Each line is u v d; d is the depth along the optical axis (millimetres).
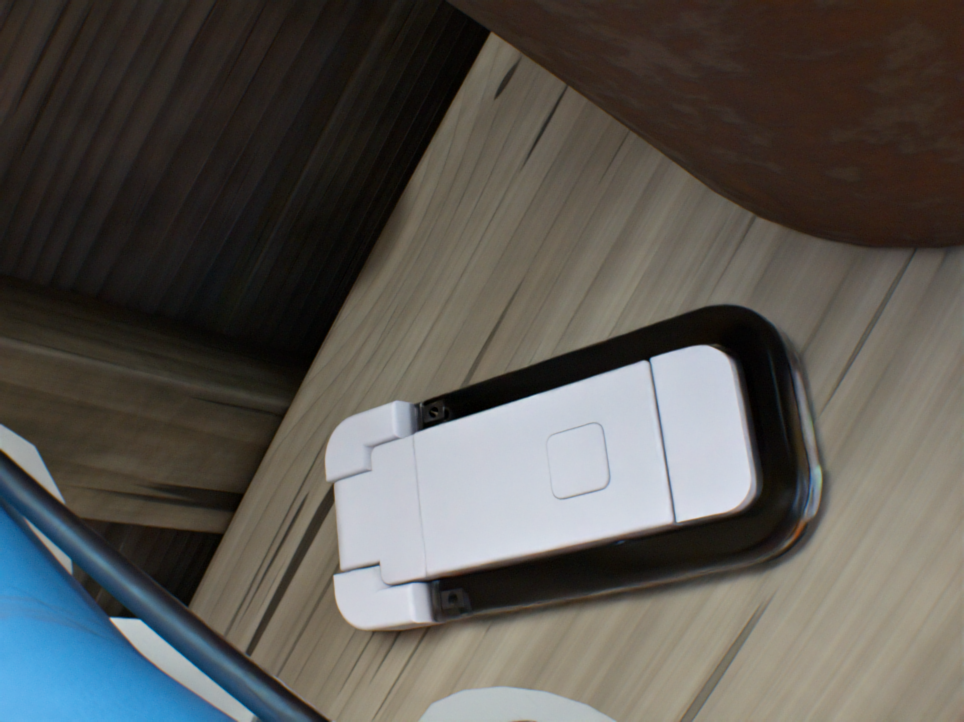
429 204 264
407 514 231
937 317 180
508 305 242
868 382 186
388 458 237
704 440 191
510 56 257
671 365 197
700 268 213
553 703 107
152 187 282
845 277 193
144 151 274
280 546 273
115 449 253
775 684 185
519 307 240
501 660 224
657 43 121
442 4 309
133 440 256
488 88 259
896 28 109
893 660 173
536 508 209
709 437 190
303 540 268
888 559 177
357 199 326
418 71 317
